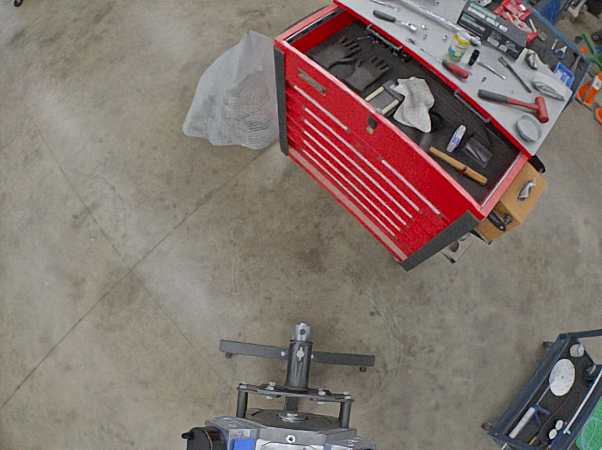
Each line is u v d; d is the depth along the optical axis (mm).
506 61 1266
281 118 1865
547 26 1729
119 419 1995
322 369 2091
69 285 2222
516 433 1651
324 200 2362
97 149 2488
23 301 2187
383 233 2038
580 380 1755
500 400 2003
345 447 1023
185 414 2016
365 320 2164
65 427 1961
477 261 2249
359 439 1130
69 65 2742
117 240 2303
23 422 1948
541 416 1714
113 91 2629
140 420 1998
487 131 1406
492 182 1358
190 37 2761
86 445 1935
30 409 1980
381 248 2278
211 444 965
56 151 2497
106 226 2329
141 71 2674
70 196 2392
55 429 1952
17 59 2830
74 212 2359
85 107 2598
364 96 1459
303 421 1234
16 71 2779
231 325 2162
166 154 2462
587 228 2303
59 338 2125
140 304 2193
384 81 1482
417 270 2239
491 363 2072
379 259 2260
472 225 1219
